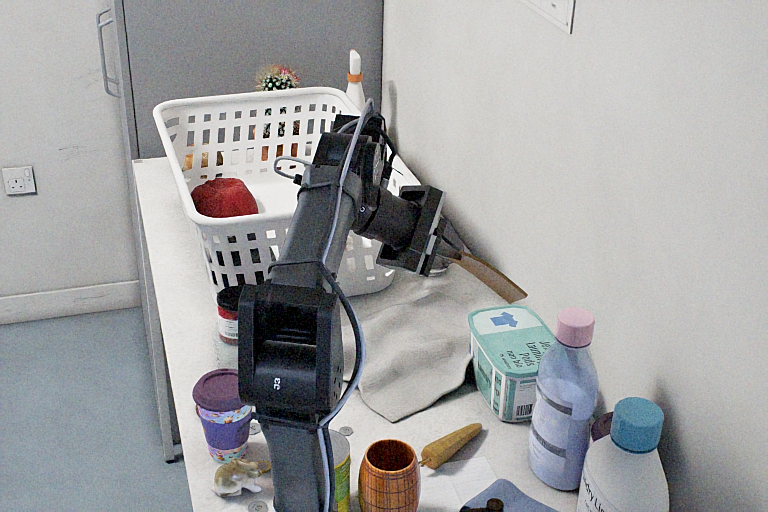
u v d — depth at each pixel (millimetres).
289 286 884
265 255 1630
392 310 1664
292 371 890
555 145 1500
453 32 1865
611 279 1378
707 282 1153
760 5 1003
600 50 1332
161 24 2161
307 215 955
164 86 2229
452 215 1995
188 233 1939
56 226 3111
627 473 1099
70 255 3171
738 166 1070
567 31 1410
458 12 1828
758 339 1072
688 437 1233
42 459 2653
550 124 1508
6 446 2695
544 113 1524
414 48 2104
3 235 3075
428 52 2019
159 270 1813
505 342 1463
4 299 3166
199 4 2164
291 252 919
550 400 1279
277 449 950
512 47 1611
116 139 3031
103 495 2540
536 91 1542
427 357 1563
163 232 1940
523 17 1556
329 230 919
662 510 1097
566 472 1311
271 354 900
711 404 1175
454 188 1964
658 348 1278
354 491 1322
